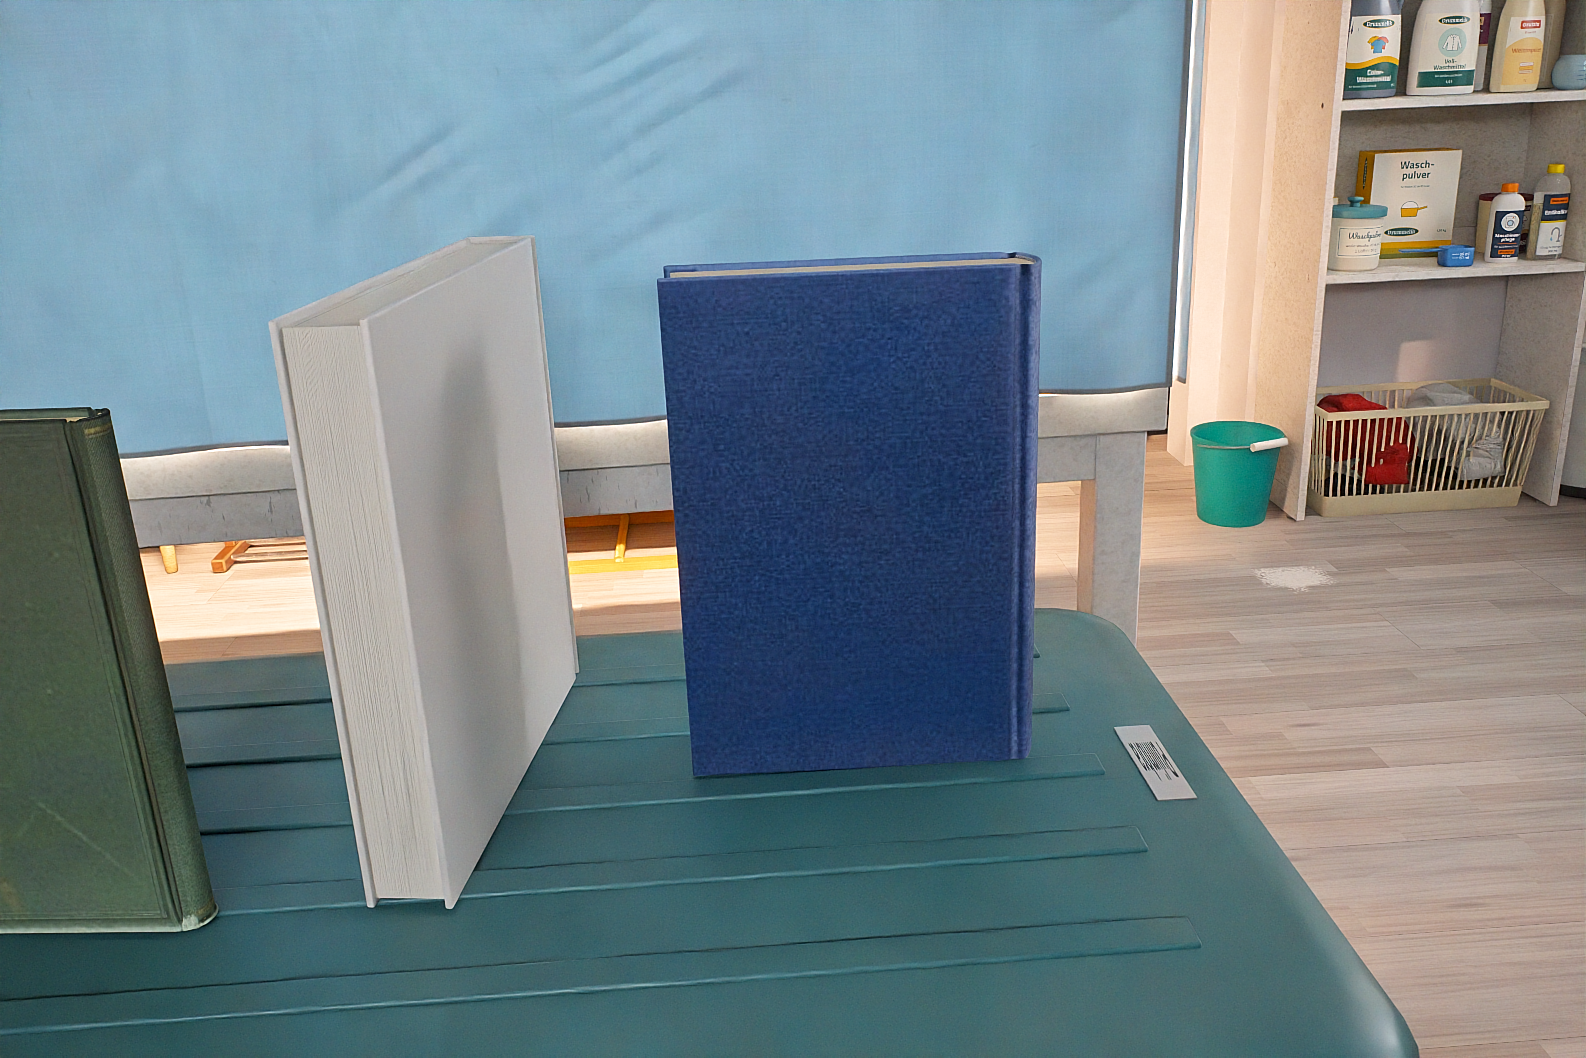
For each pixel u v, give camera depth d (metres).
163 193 0.809
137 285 0.821
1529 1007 1.510
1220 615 2.563
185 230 0.818
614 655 0.777
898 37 0.823
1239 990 0.484
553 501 0.703
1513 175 3.077
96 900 0.535
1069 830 0.586
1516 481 3.081
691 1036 0.472
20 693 0.505
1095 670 0.734
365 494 0.492
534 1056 0.466
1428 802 1.917
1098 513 0.960
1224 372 3.355
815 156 0.838
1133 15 0.830
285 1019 0.489
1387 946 1.620
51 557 0.486
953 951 0.507
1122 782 0.622
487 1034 0.477
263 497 0.892
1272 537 2.948
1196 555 2.864
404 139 0.808
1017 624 0.621
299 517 0.899
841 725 0.634
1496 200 2.875
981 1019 0.475
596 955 0.517
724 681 0.625
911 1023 0.474
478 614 0.582
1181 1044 0.460
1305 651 2.399
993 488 0.596
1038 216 0.874
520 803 0.621
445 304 0.545
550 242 0.841
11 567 0.488
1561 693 2.211
